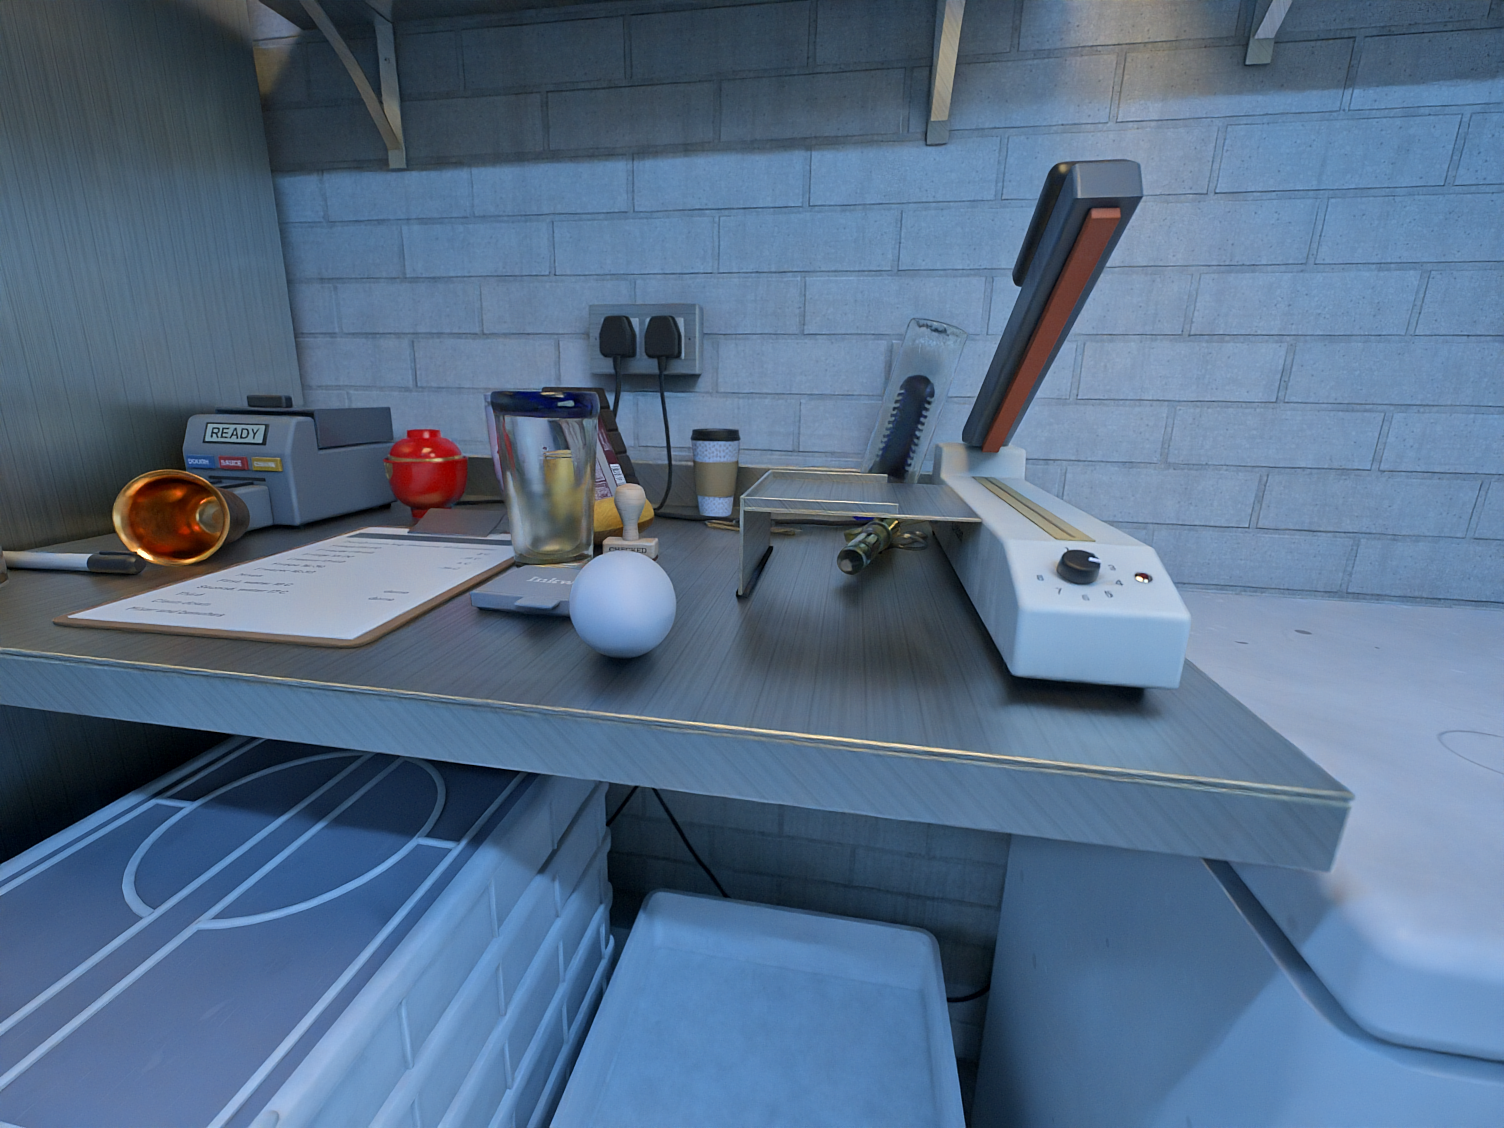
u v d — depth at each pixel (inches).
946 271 31.04
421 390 37.46
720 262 32.81
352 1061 16.67
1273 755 11.70
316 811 25.34
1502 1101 10.62
